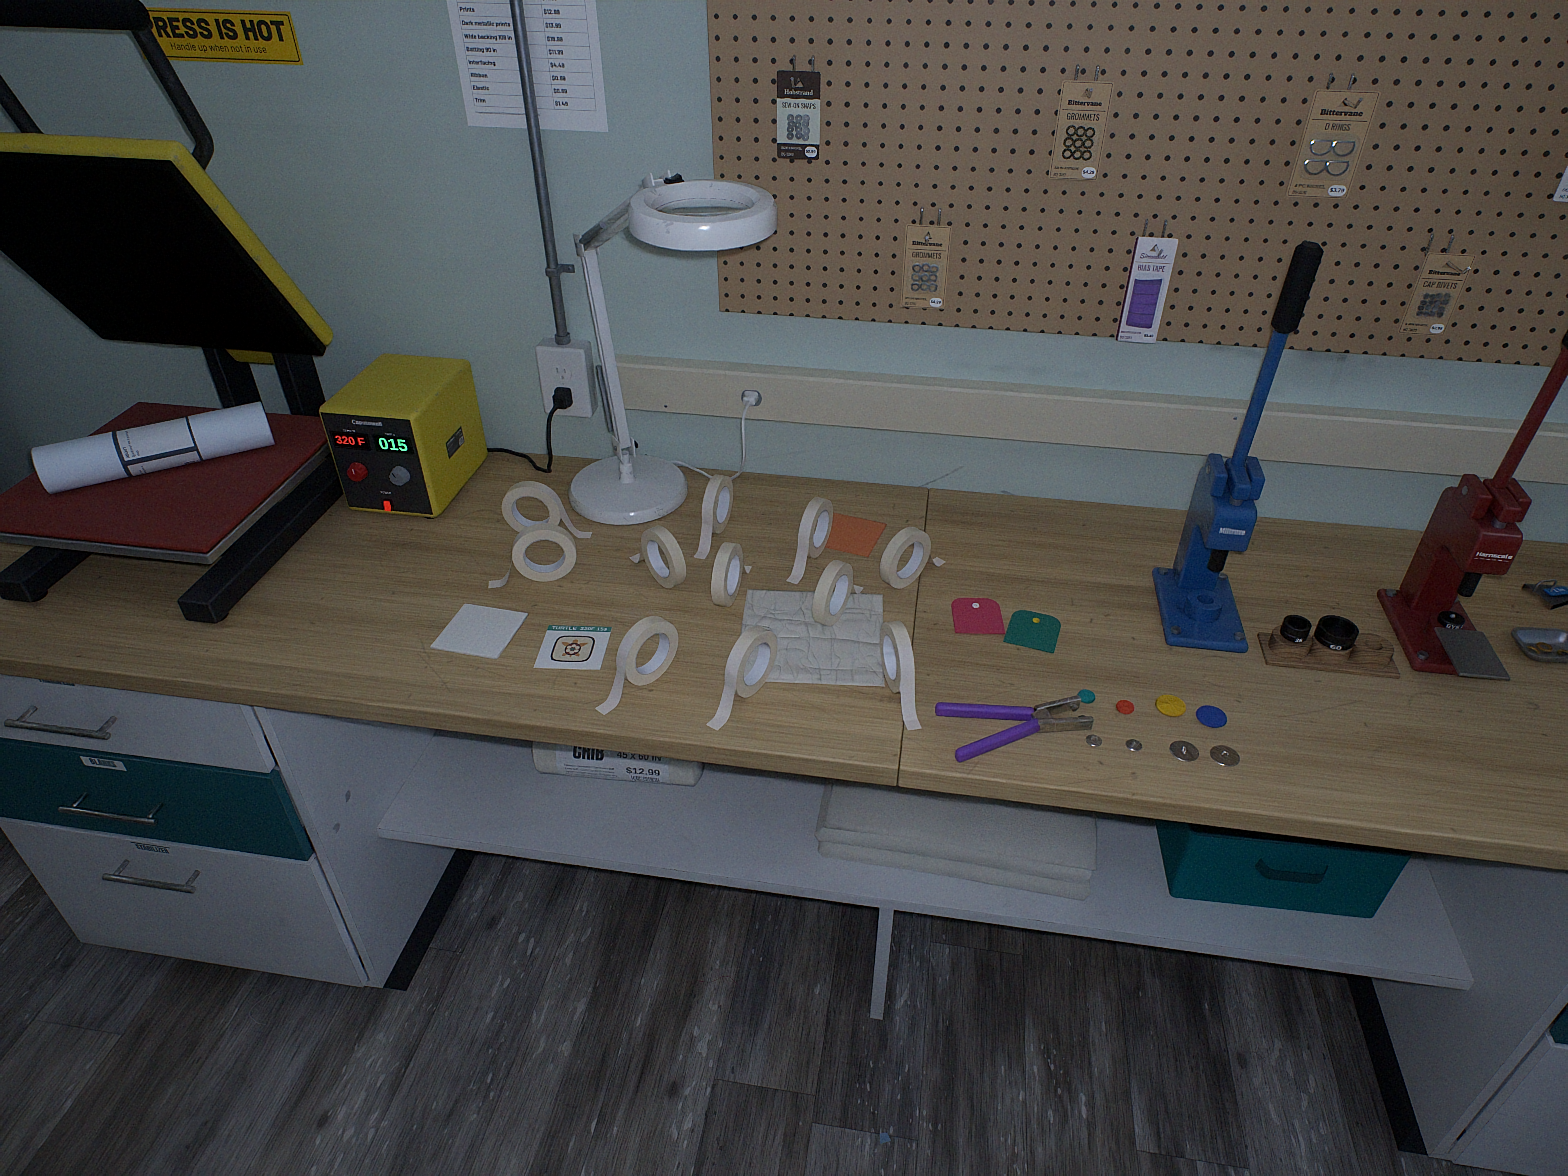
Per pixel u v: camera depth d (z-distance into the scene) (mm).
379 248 1660
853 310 1560
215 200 1309
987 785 1224
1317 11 1242
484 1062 1818
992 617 1459
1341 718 1301
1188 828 1564
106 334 1608
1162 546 1609
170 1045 1842
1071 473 1697
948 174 1422
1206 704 1321
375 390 1595
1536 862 1154
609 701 1320
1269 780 1217
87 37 1535
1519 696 1335
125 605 1481
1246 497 1314
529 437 1830
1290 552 1597
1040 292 1498
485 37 1442
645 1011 1897
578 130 1497
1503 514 1272
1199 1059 1826
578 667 1374
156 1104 1757
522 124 1505
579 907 2078
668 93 1447
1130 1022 1882
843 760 1242
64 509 1438
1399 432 1525
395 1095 1771
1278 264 1421
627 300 1643
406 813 1781
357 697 1327
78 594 1502
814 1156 1692
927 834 1636
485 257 1640
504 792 1820
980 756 1247
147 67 1547
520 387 1772
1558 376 1196
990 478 1727
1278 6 1245
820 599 1391
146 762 1514
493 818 1772
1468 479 1322
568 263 1623
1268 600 1498
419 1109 1752
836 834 1666
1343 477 1623
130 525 1406
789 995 1924
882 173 1435
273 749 1475
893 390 1619
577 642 1416
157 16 1499
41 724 1444
